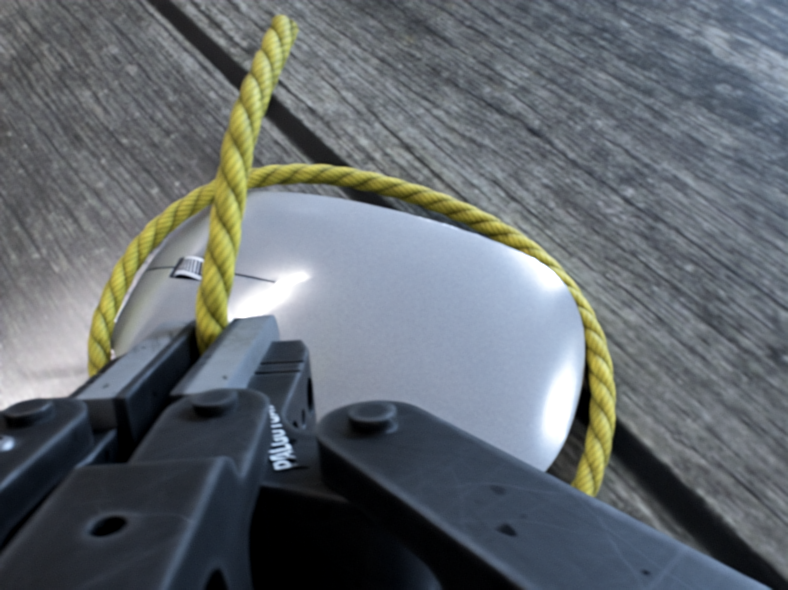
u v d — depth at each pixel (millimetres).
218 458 54
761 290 161
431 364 140
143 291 167
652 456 144
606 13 215
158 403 95
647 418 148
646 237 172
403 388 138
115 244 191
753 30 204
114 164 207
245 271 155
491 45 214
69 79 231
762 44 201
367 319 144
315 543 69
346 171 179
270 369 101
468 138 196
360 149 199
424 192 178
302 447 76
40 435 73
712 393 150
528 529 50
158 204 197
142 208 197
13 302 185
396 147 197
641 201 178
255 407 76
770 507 136
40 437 72
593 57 206
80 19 247
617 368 155
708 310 160
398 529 57
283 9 236
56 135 217
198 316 109
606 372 149
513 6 222
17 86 232
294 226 161
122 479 52
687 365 153
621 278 167
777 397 147
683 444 145
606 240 173
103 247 191
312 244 156
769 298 159
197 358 113
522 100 201
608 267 169
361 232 158
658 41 206
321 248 155
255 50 227
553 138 192
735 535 135
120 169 206
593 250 172
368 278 149
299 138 204
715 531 135
